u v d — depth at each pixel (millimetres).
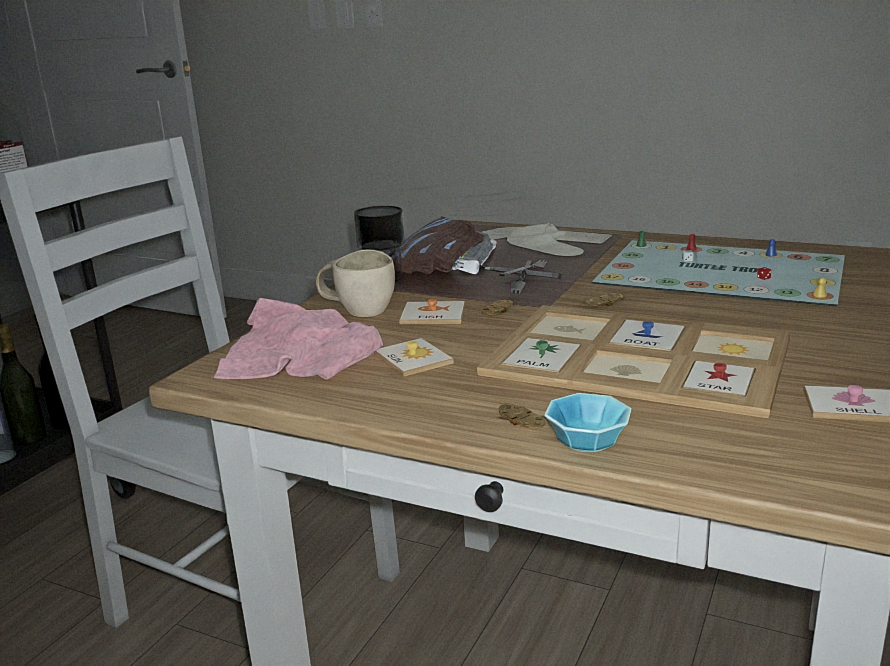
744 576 1829
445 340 1165
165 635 1745
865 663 828
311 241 3519
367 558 1955
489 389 1011
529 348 1092
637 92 2744
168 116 3255
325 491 2235
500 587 1835
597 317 1188
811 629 1665
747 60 2572
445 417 949
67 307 1552
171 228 1760
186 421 1636
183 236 1808
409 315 1244
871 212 2570
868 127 2494
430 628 1726
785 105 2570
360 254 1298
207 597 1852
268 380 1068
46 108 3553
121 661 1681
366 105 3187
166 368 3071
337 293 1262
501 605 1780
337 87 3213
